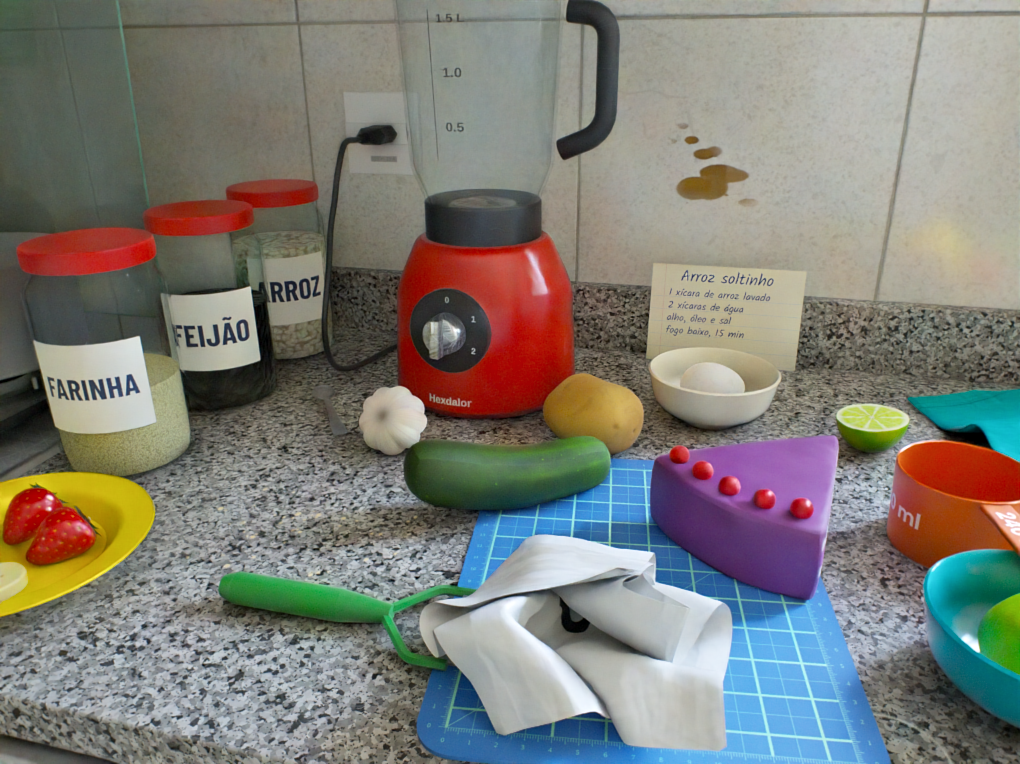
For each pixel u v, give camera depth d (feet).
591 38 2.528
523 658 1.196
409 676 1.371
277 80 2.843
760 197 2.582
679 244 2.704
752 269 2.624
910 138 2.408
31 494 1.725
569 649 1.304
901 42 2.320
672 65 2.499
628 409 2.046
